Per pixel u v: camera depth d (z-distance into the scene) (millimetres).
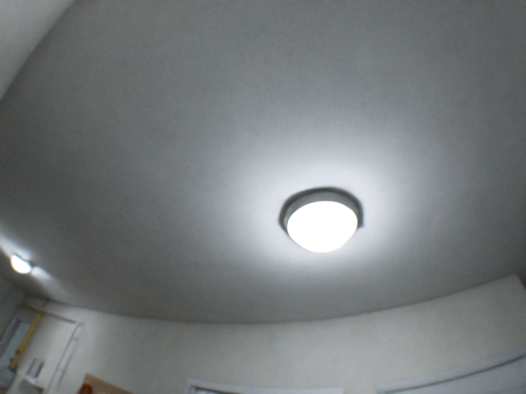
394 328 1194
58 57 527
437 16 393
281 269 1070
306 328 1429
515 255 902
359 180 718
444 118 550
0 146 781
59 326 2173
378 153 651
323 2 427
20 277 2323
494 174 628
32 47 485
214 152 710
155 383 1380
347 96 561
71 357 1742
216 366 1397
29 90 597
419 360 981
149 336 1758
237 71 552
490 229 794
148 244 1073
